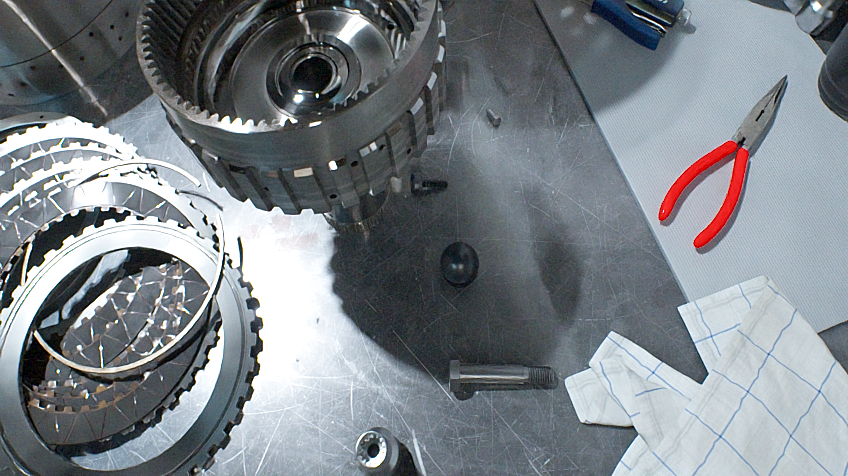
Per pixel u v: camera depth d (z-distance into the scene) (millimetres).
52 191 438
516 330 407
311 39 340
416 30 265
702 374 387
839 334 393
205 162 279
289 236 450
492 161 470
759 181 443
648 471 352
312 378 401
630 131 469
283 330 417
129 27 539
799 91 478
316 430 386
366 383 397
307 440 384
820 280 406
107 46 524
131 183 448
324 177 279
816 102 472
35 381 394
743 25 512
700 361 391
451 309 417
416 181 446
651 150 460
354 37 344
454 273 402
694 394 370
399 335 411
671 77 491
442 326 412
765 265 414
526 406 385
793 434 354
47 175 450
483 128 484
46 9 461
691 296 407
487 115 490
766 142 458
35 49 478
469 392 391
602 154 466
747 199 437
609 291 416
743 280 410
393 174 308
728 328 394
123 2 522
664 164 454
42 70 496
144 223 427
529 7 540
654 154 459
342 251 442
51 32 475
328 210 300
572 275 423
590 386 387
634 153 460
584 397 384
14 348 386
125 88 526
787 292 404
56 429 376
